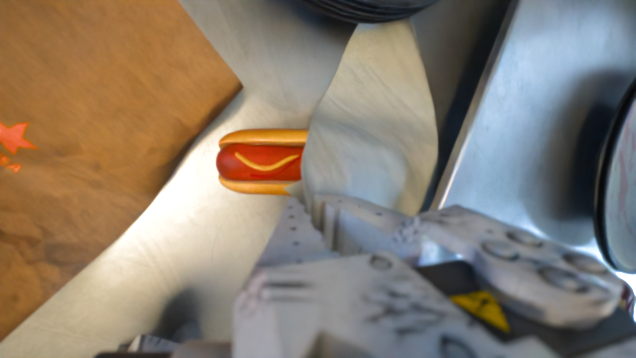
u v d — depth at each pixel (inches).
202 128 6.47
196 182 7.39
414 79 9.23
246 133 6.69
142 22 5.29
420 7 7.18
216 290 8.04
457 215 2.73
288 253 2.72
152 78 5.50
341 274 1.99
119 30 5.17
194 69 5.78
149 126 5.74
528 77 9.09
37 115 5.06
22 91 4.86
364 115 8.60
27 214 5.59
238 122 7.59
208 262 7.83
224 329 8.31
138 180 6.31
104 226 6.46
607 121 11.53
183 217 7.39
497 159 9.08
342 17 7.20
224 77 6.07
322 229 4.49
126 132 5.62
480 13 10.53
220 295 8.11
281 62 7.82
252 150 6.78
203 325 8.04
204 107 6.09
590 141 11.23
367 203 4.19
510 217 9.83
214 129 7.37
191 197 7.39
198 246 7.65
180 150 6.43
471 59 10.69
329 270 2.03
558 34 9.38
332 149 5.81
